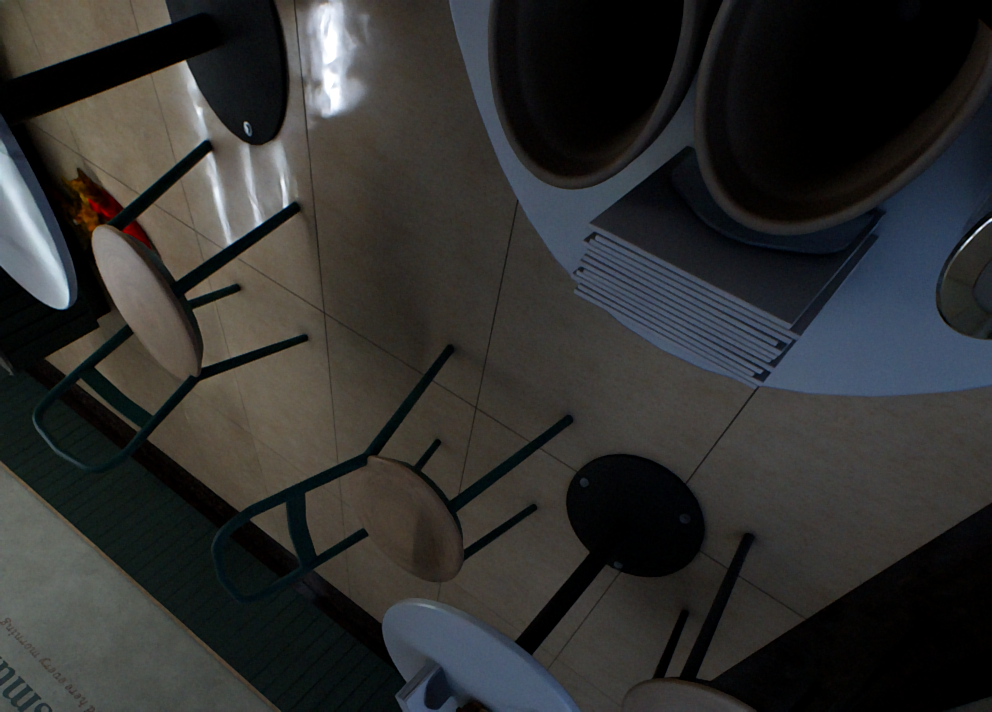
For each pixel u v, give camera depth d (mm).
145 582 3700
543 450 1521
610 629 1888
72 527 3845
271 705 3386
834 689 1431
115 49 1135
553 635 2157
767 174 273
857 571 1172
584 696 2331
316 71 1193
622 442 1334
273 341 2001
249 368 2248
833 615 1282
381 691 3471
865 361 356
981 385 330
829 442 1035
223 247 1812
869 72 274
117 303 1604
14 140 896
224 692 3423
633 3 311
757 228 271
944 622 1129
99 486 4012
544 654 2306
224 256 1426
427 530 1359
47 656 3454
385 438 1345
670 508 1348
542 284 1187
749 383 302
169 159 1691
